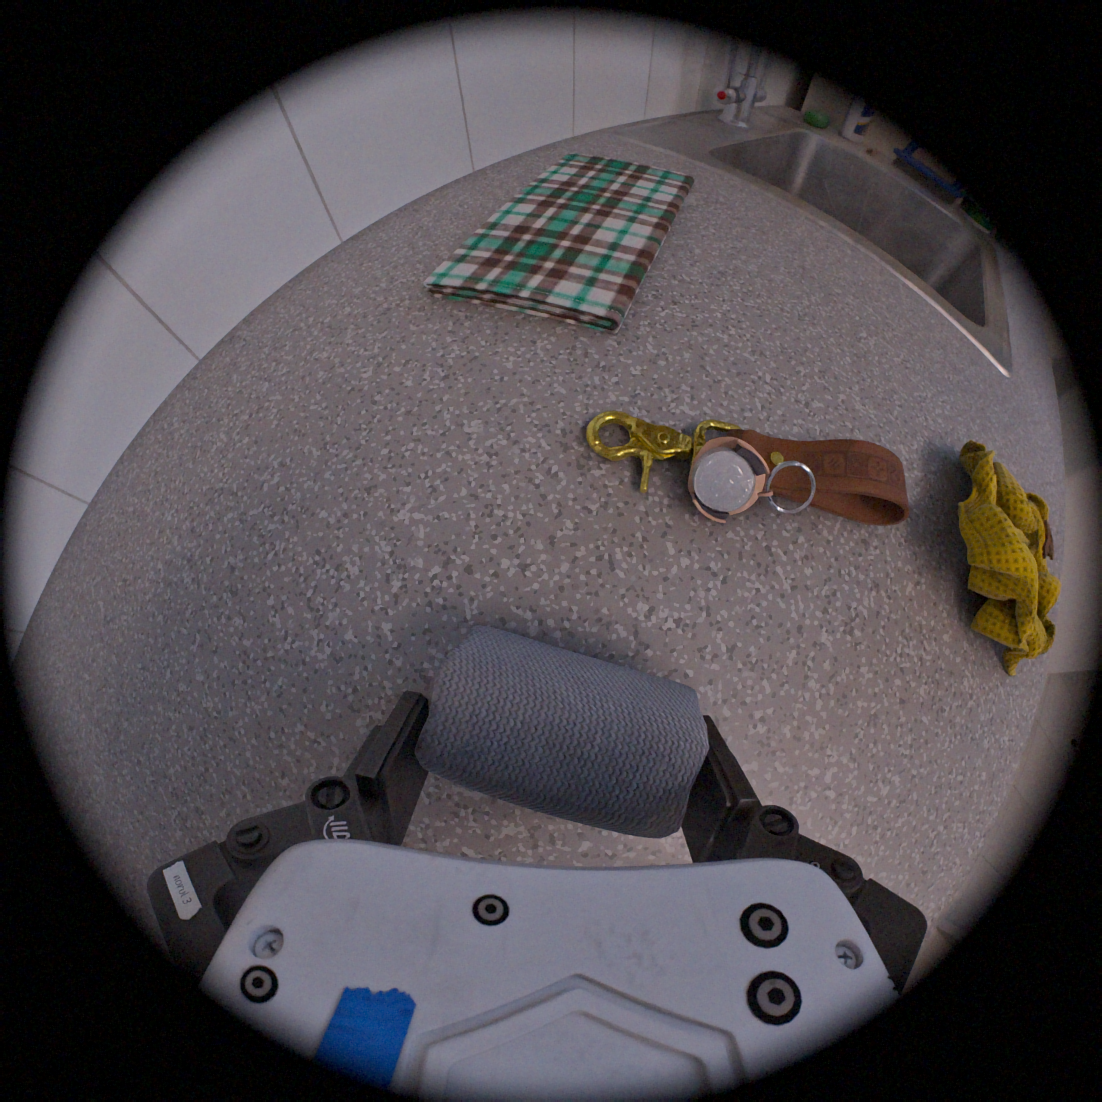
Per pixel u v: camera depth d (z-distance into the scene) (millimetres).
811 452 152
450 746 96
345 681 147
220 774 134
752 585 155
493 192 245
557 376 184
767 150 355
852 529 161
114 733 135
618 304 184
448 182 255
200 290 170
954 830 116
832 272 218
